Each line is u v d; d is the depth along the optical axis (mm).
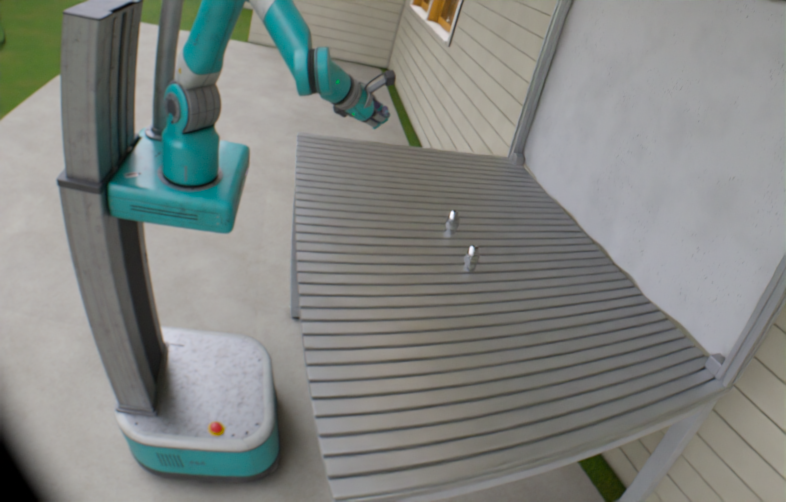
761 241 995
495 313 946
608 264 1326
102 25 470
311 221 957
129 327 596
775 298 884
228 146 865
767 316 889
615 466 1372
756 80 1065
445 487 516
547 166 1689
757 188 1031
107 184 539
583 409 764
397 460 512
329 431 503
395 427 569
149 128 740
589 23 1625
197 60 625
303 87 611
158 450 581
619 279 1264
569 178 1587
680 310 1140
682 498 1130
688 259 1140
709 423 1132
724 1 1176
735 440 1055
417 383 672
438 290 936
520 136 1811
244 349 997
